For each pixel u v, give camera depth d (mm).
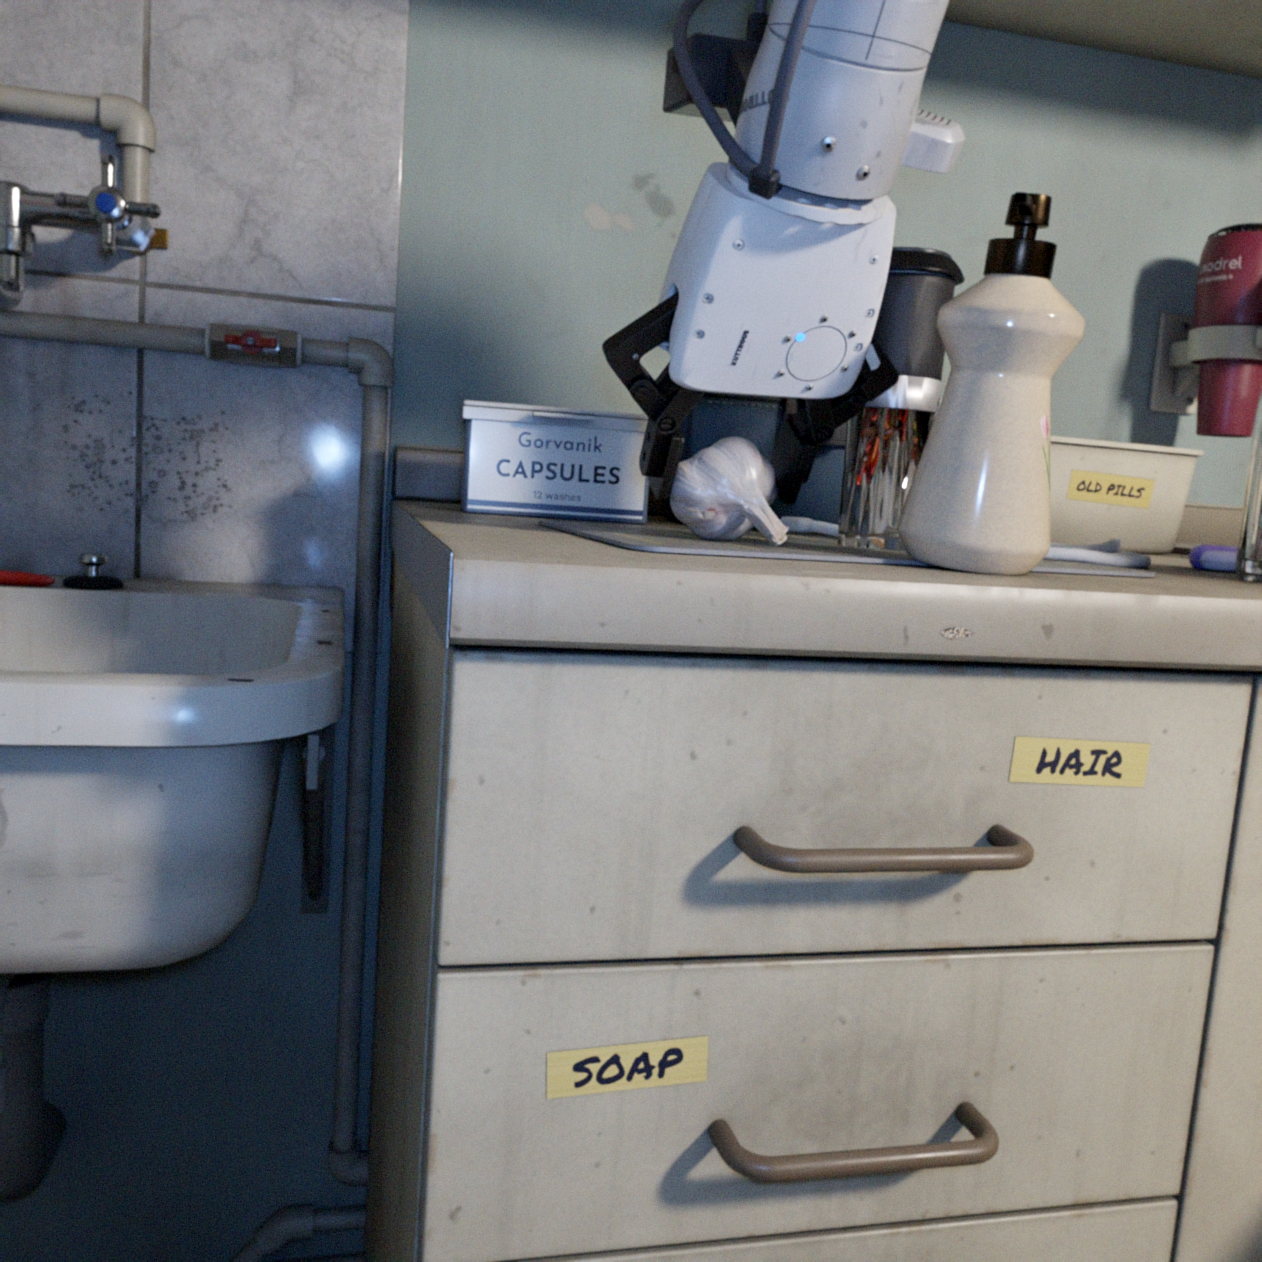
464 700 478
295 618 871
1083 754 553
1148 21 1050
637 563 474
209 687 552
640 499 840
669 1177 533
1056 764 551
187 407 965
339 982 1053
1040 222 529
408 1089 600
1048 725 547
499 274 1019
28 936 588
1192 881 580
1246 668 554
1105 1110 588
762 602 482
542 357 1038
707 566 482
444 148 993
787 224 508
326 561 1010
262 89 944
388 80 966
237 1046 1062
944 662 540
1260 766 580
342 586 1016
